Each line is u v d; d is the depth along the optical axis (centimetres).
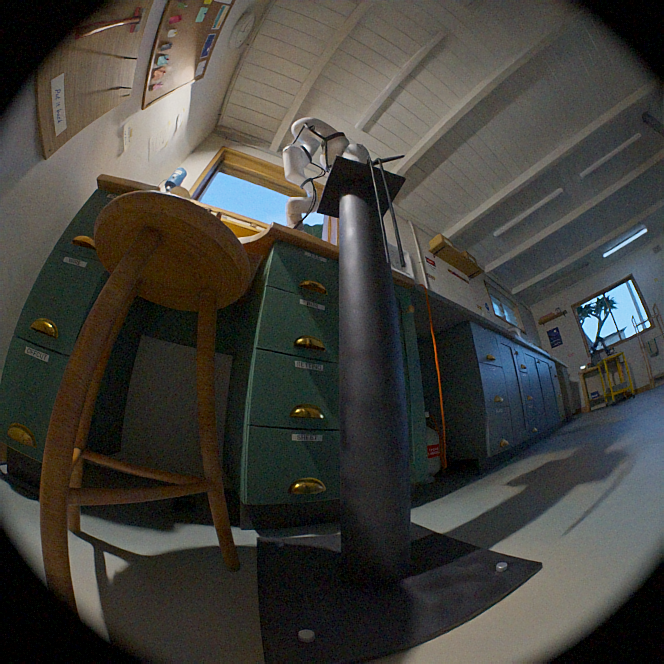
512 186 215.6
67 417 11.6
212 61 78.0
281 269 74.6
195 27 40.4
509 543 28.5
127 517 30.9
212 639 8.5
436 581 22.0
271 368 60.9
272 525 48.7
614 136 112.9
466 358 126.2
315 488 51.1
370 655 8.7
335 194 69.4
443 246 255.2
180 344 96.9
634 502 17.0
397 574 24.7
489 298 323.4
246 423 53.6
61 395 11.9
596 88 78.8
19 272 26.1
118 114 41.9
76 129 26.7
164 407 84.0
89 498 10.8
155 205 24.0
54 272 33.9
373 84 143.4
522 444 133.7
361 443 35.0
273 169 184.5
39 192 25.0
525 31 65.7
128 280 21.9
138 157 72.5
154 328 90.9
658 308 208.8
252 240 79.7
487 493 65.6
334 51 110.4
